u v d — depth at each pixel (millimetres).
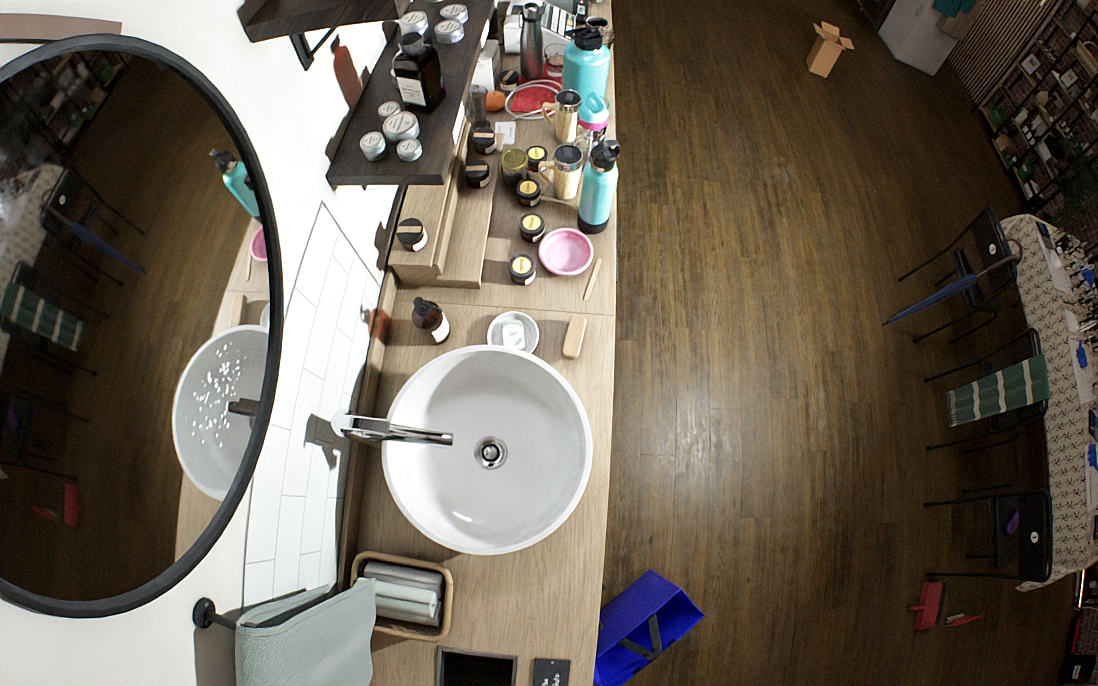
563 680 734
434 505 826
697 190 2228
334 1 372
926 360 1918
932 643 1388
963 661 1312
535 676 738
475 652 755
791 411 1834
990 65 2484
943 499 1658
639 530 1671
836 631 1477
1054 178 1916
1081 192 1544
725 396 1858
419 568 809
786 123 2454
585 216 1012
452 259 979
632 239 2114
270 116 475
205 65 332
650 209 2177
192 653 328
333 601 534
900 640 1422
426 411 889
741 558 1621
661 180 2244
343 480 803
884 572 1557
